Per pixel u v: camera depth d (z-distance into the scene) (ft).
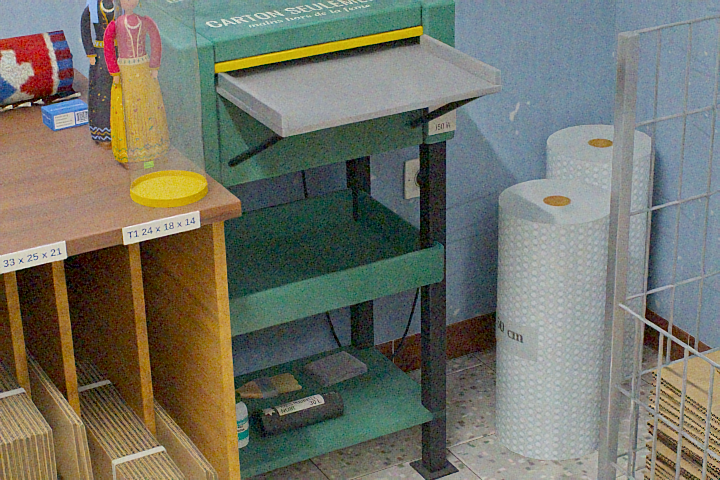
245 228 9.467
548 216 9.208
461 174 10.448
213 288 7.261
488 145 10.471
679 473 7.992
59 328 7.495
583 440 9.768
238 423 9.047
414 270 8.886
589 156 10.084
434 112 8.336
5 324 7.445
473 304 10.913
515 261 9.327
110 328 8.111
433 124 8.628
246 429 9.105
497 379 9.872
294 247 9.464
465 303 10.874
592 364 9.568
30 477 6.935
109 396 8.089
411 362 10.816
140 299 7.654
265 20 8.129
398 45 8.475
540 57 10.419
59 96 8.261
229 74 8.078
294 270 9.165
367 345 10.211
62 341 7.525
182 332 7.815
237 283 9.021
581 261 9.215
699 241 10.332
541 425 9.679
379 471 9.702
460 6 9.956
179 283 7.688
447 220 10.530
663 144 10.448
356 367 9.884
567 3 10.366
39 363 8.030
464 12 9.988
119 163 7.414
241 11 8.297
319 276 8.599
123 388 8.142
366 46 8.471
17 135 7.800
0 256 6.479
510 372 9.670
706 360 7.557
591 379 9.610
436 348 9.295
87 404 8.022
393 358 10.736
